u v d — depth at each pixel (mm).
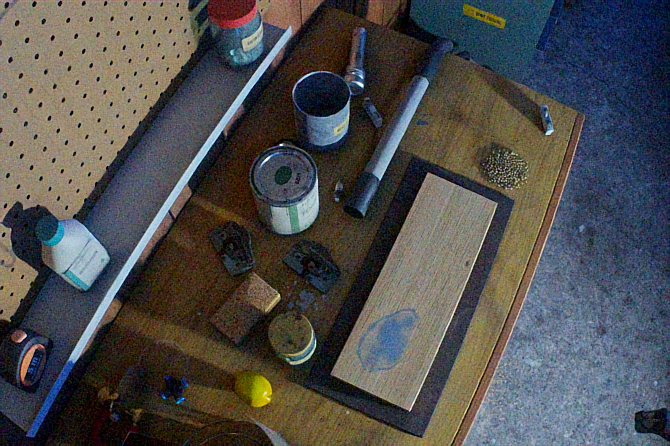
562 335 1827
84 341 638
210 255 997
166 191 718
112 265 679
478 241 978
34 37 480
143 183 724
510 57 1884
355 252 997
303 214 953
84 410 885
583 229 1983
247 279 949
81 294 663
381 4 1655
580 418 1710
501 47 1866
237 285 975
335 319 950
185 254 998
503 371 1785
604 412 1713
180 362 921
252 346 933
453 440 867
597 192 2044
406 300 938
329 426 879
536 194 1039
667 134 2156
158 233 985
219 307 960
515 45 1823
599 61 2308
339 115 981
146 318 952
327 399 897
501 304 956
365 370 893
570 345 1812
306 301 963
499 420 1721
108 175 715
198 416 885
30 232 604
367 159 1070
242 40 732
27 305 649
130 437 594
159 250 1002
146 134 754
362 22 1210
